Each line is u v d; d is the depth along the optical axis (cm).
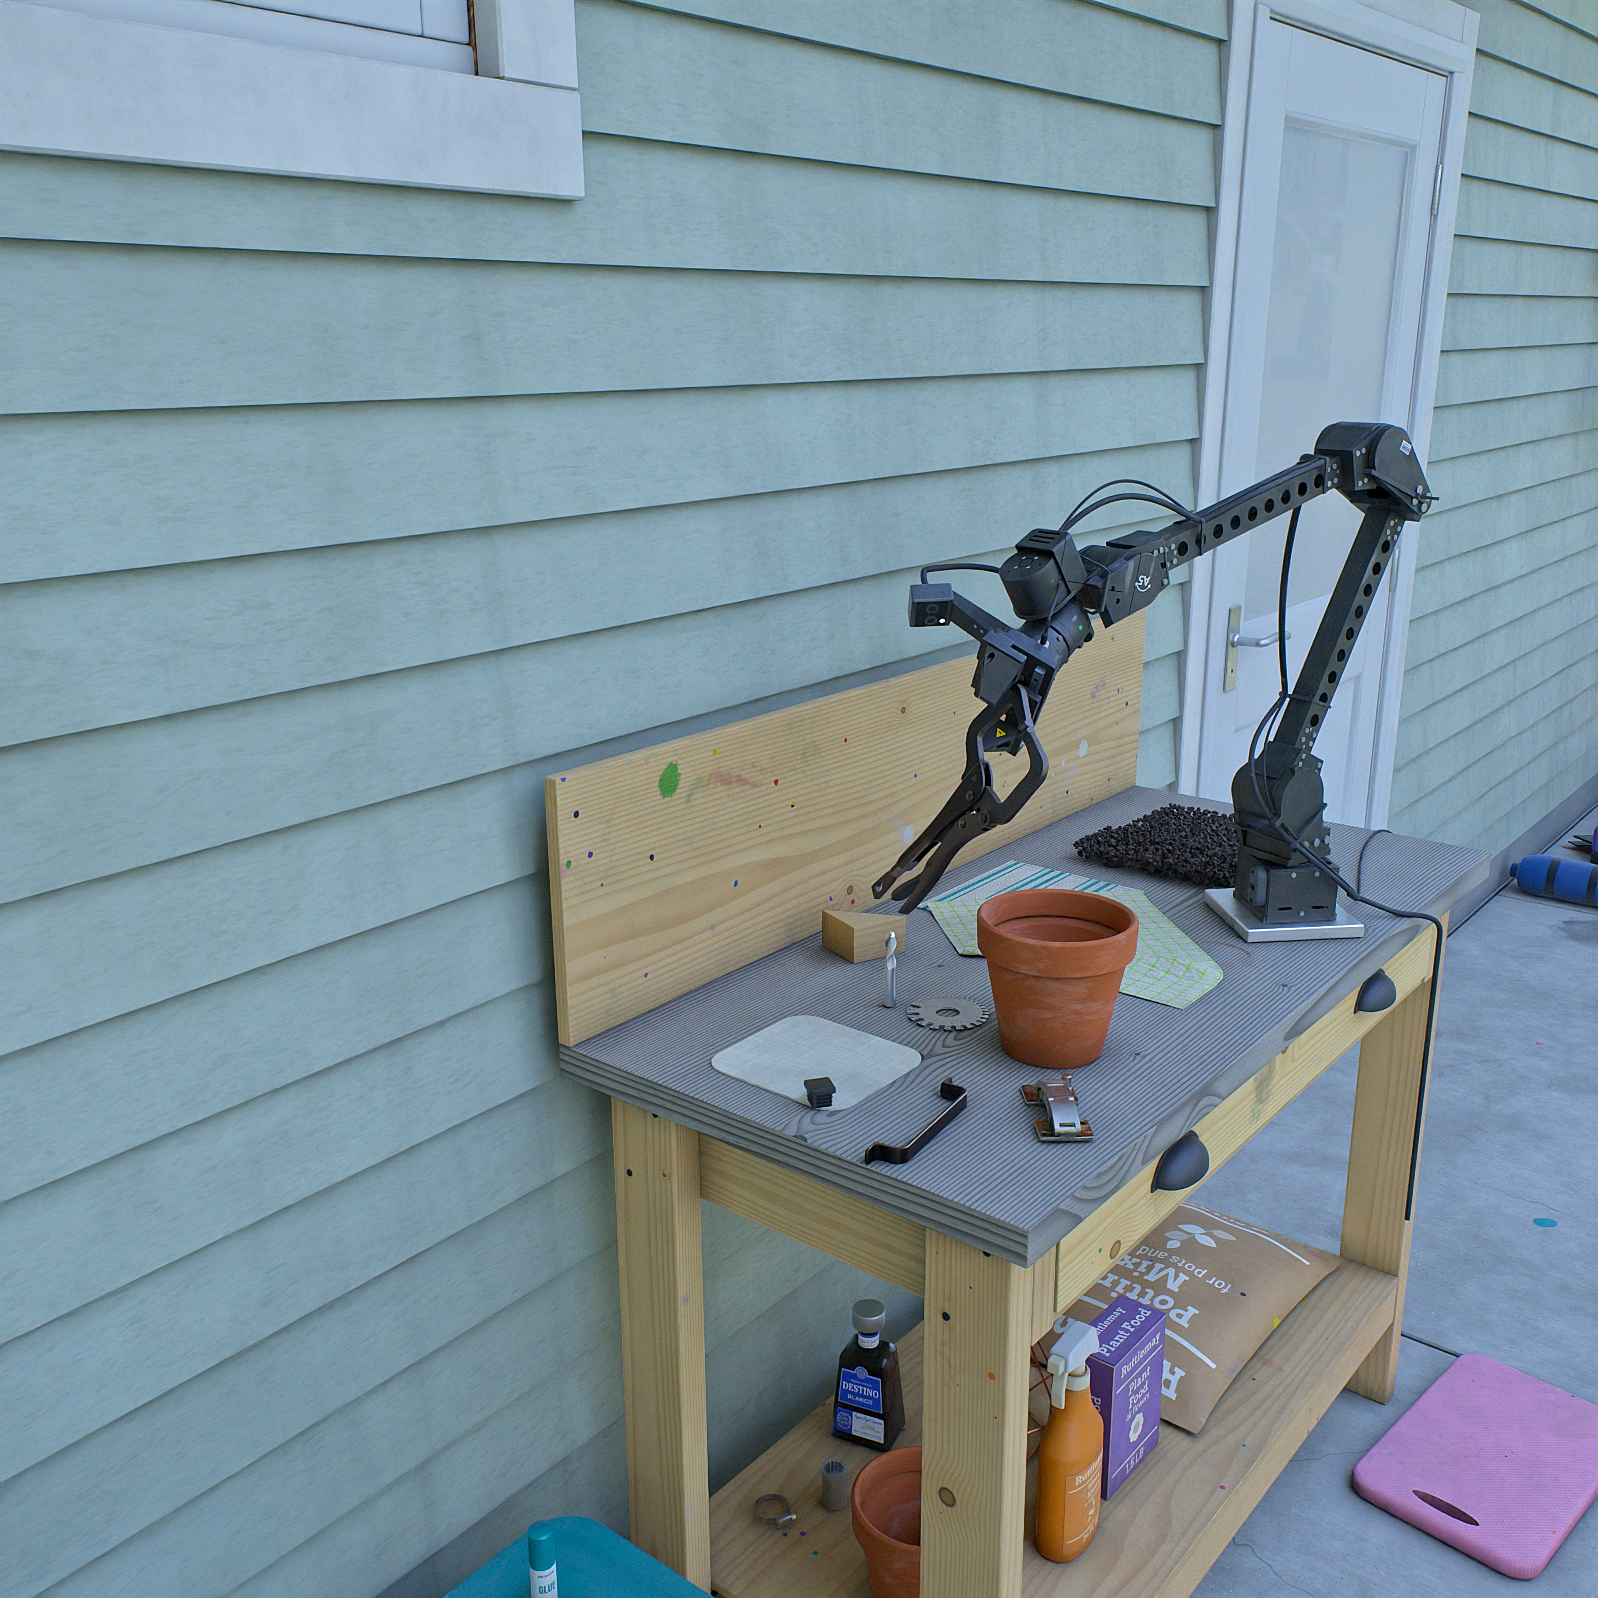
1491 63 325.7
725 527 169.1
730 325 163.8
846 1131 140.0
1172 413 243.7
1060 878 203.4
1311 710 180.9
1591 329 418.6
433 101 129.5
